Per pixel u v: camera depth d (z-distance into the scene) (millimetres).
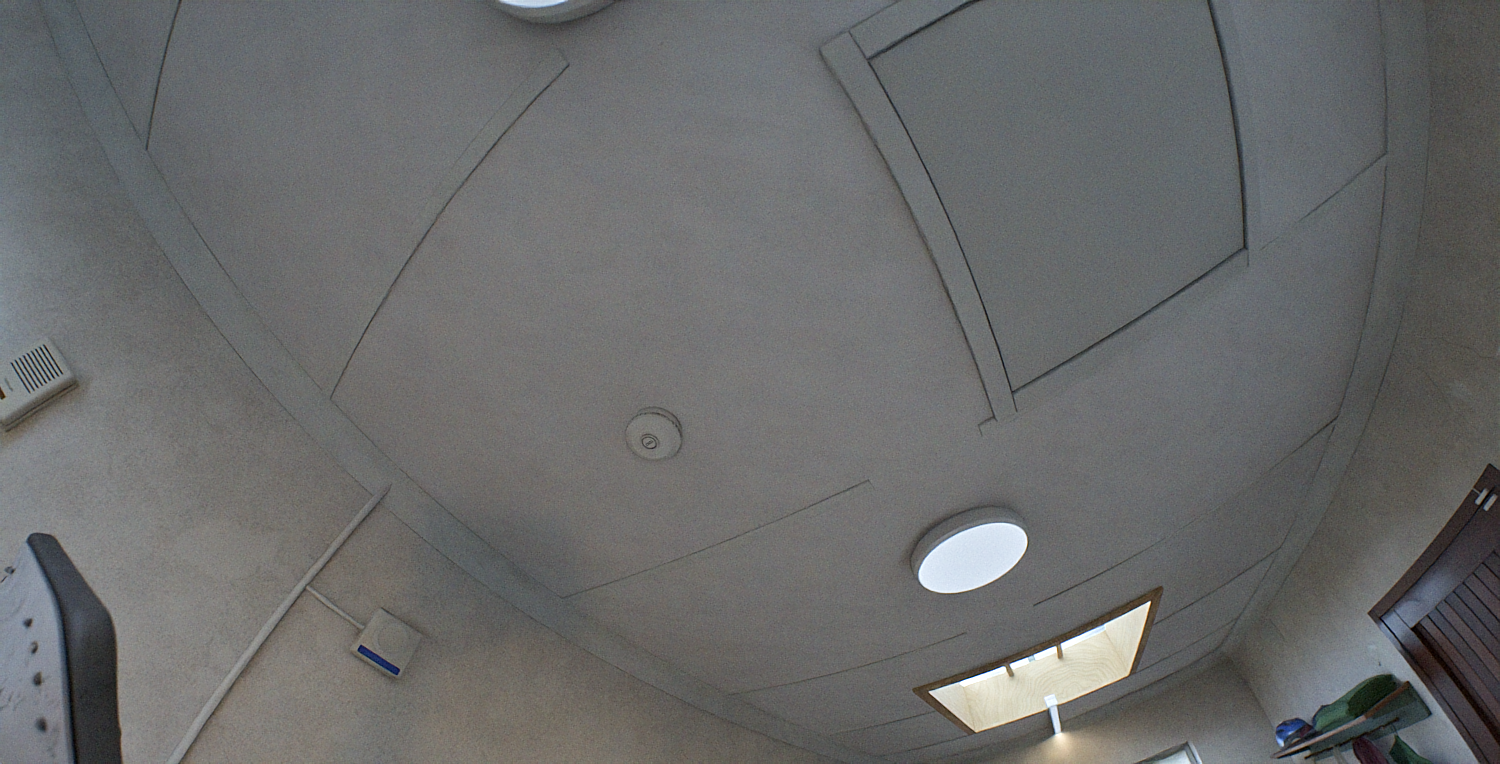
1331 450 678
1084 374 624
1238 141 375
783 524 849
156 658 282
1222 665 1521
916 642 1160
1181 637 1353
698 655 1251
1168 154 417
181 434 468
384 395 751
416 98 456
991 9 369
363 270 601
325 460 754
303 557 617
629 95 466
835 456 754
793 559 925
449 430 786
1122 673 1548
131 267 417
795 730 1708
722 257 577
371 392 750
